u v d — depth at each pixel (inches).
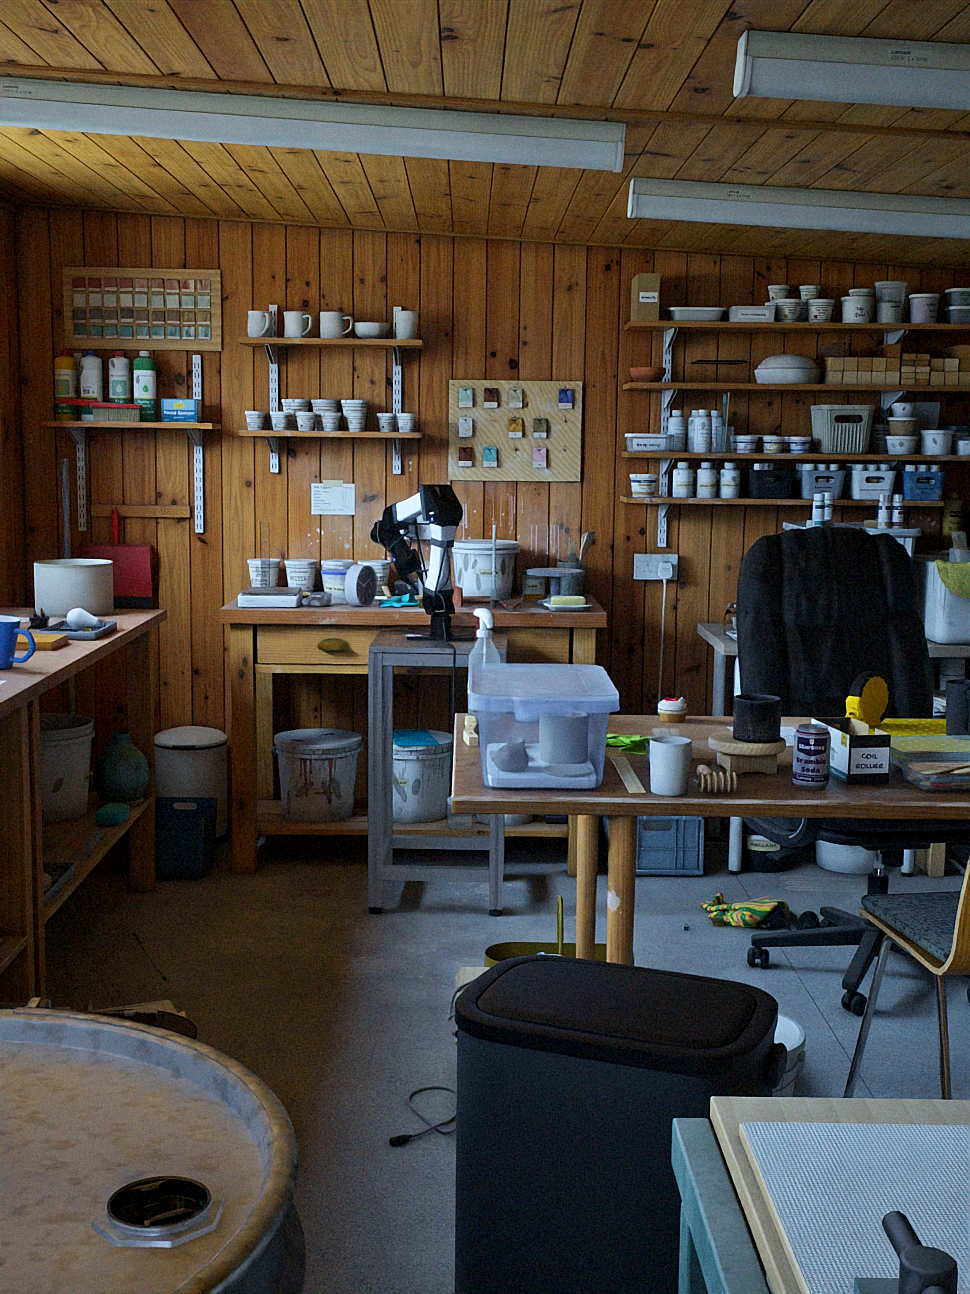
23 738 127.59
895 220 151.37
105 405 196.39
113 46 112.52
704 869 194.21
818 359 201.12
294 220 198.90
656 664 209.22
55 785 166.75
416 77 115.43
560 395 203.18
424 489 174.59
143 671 178.37
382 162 152.21
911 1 89.11
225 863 194.28
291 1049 135.60
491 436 204.28
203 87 121.78
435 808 196.14
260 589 191.17
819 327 194.28
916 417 196.87
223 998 147.70
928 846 150.78
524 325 202.85
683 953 162.24
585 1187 75.20
